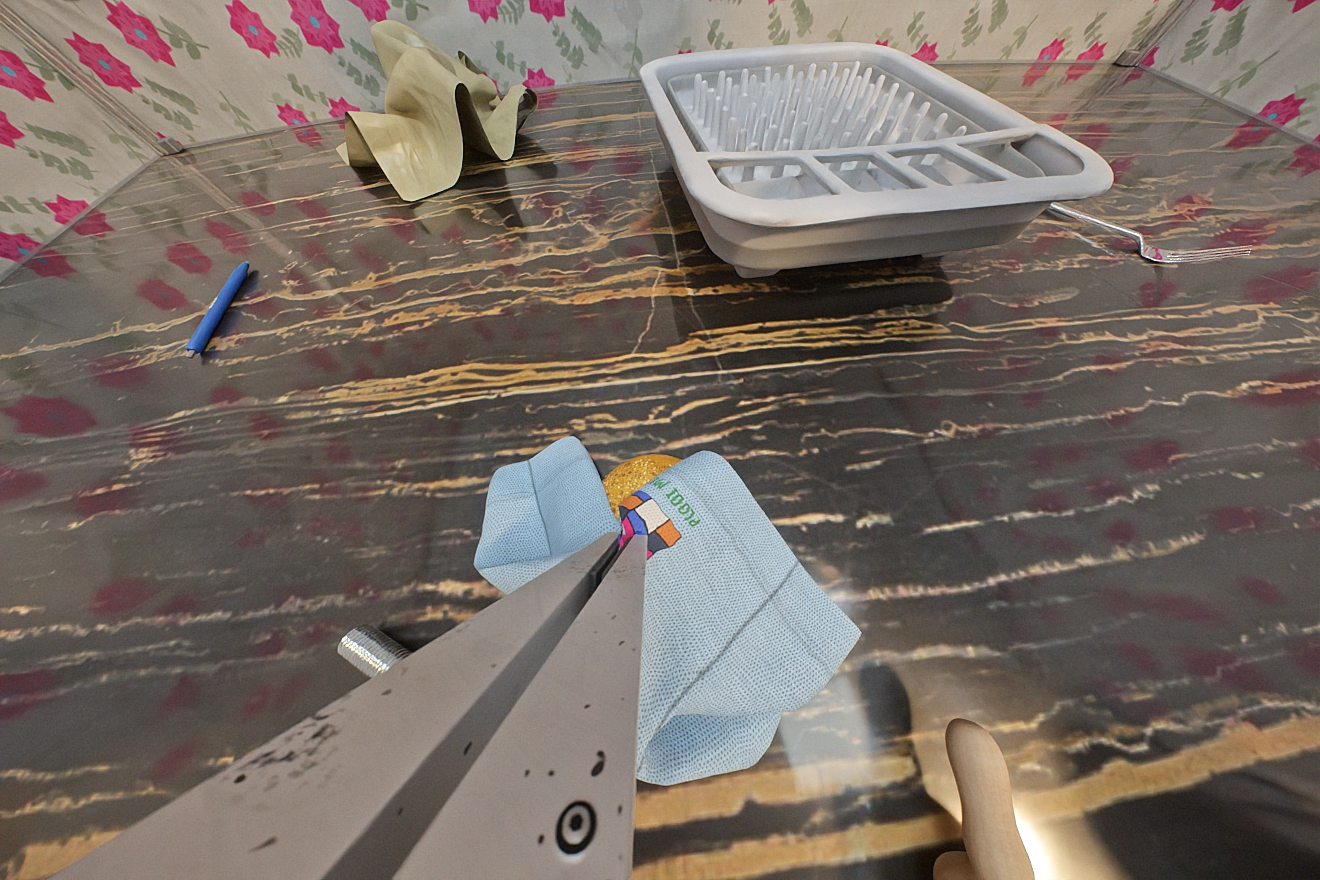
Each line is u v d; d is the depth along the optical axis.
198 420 0.207
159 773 0.122
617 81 0.466
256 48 0.379
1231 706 0.118
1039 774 0.114
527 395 0.204
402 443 0.192
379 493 0.178
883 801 0.113
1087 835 0.105
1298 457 0.164
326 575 0.158
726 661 0.110
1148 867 0.100
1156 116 0.378
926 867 0.104
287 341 0.238
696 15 0.409
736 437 0.185
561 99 0.442
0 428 0.214
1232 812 0.104
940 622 0.139
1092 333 0.211
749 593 0.122
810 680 0.114
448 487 0.178
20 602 0.156
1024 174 0.202
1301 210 0.277
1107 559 0.146
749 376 0.204
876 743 0.121
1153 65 0.455
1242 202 0.284
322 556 0.163
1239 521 0.151
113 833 0.113
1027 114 0.381
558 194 0.315
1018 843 0.088
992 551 0.151
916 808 0.112
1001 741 0.119
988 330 0.215
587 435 0.189
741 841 0.110
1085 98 0.406
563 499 0.148
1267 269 0.238
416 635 0.145
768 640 0.118
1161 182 0.302
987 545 0.152
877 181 0.224
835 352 0.210
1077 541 0.151
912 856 0.106
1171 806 0.106
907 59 0.279
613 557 0.093
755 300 0.234
